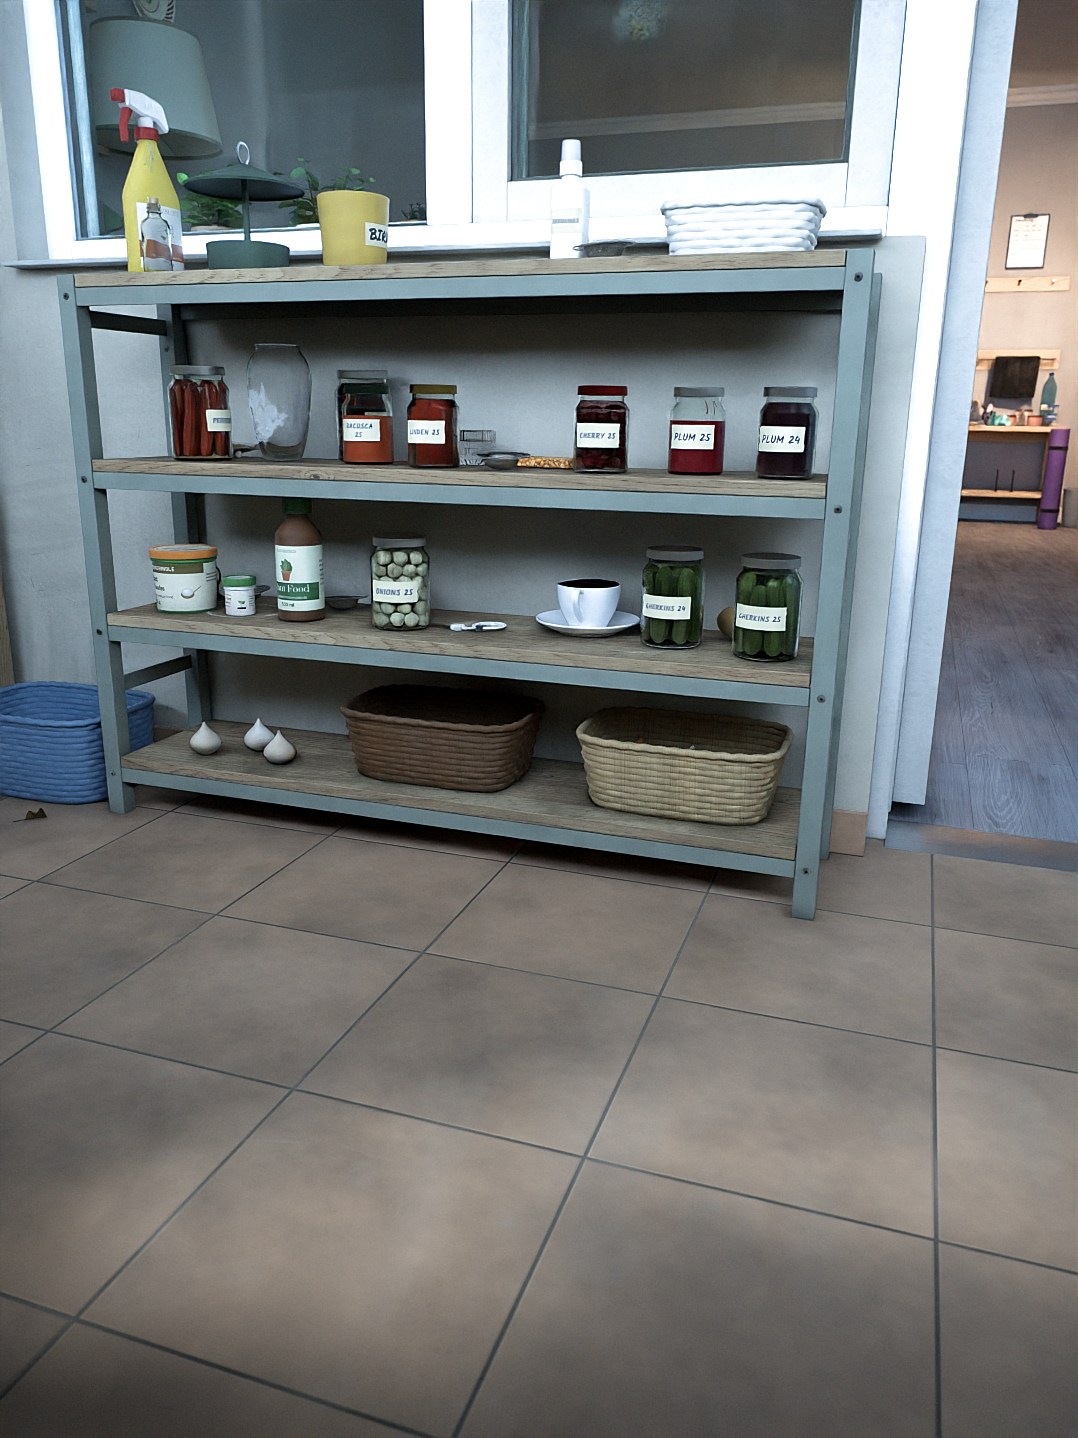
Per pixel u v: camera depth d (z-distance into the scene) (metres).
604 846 1.513
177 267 1.650
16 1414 0.718
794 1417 0.724
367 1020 1.189
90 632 2.035
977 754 2.172
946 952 1.360
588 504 1.397
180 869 1.572
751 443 1.560
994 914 1.467
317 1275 0.837
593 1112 1.038
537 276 1.345
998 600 4.051
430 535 1.760
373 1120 1.021
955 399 1.631
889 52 1.462
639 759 1.493
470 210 1.694
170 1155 0.969
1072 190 6.783
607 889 1.527
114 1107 1.034
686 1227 0.892
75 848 1.642
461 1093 1.064
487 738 1.571
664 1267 0.850
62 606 2.041
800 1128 1.019
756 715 1.659
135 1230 0.880
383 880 1.546
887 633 1.638
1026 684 2.758
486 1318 0.799
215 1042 1.143
